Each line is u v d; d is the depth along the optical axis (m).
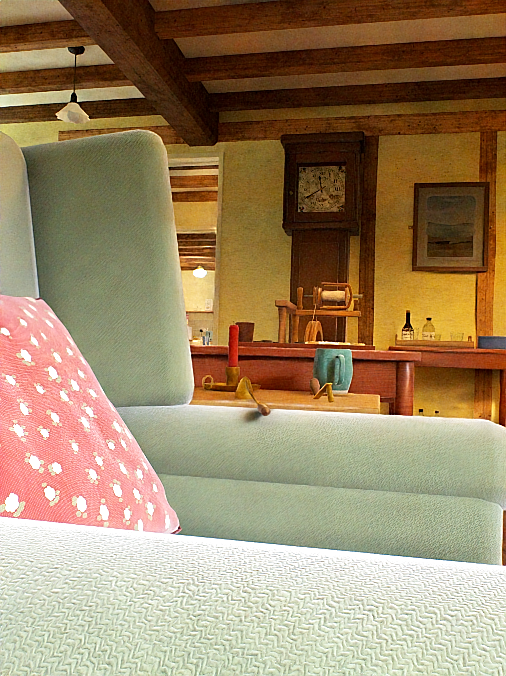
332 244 3.622
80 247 0.952
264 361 1.492
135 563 0.237
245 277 3.950
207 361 1.522
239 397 1.089
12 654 0.210
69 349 0.761
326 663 0.194
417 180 3.745
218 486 0.875
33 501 0.538
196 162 4.125
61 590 0.227
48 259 0.955
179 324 0.953
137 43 2.731
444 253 3.683
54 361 0.697
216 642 0.204
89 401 0.717
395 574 0.228
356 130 3.823
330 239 3.642
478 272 3.645
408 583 0.222
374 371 1.437
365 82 3.554
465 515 0.802
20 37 3.024
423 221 3.715
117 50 2.787
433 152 3.730
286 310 2.167
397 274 3.751
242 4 2.788
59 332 0.773
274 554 0.244
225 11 2.804
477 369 3.628
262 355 1.467
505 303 3.615
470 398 3.638
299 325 3.647
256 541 0.858
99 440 0.681
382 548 0.822
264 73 3.271
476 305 3.649
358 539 0.829
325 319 3.616
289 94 3.667
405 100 3.562
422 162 3.742
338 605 0.211
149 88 3.181
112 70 3.416
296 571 0.231
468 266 3.652
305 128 3.891
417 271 3.727
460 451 0.810
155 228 0.949
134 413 0.929
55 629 0.213
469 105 3.695
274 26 2.803
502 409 3.539
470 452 0.807
